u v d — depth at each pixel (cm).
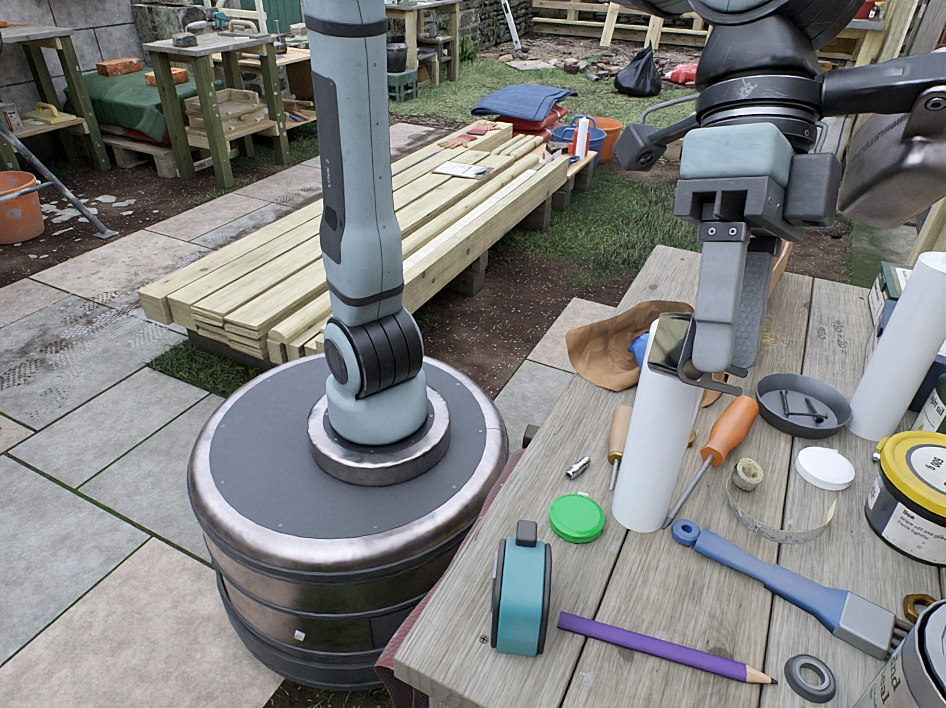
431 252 213.7
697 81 36.8
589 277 265.2
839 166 34.4
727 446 63.2
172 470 168.5
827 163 33.0
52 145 375.4
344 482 106.1
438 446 108.2
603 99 538.4
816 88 33.4
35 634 129.7
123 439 178.4
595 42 800.6
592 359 77.6
